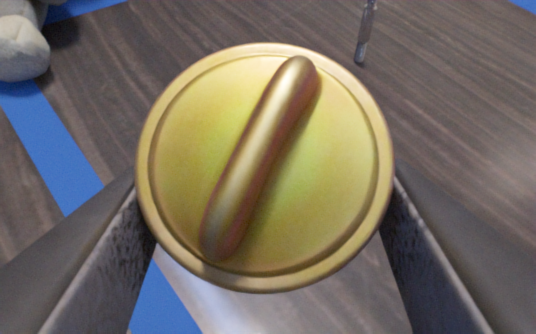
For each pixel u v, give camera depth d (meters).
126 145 0.338
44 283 0.067
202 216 0.083
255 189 0.082
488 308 0.060
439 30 0.452
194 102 0.098
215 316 0.257
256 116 0.083
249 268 0.089
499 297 0.060
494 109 0.379
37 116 0.353
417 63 0.416
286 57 0.099
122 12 0.450
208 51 0.415
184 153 0.095
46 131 0.343
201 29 0.437
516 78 0.407
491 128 0.365
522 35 0.452
